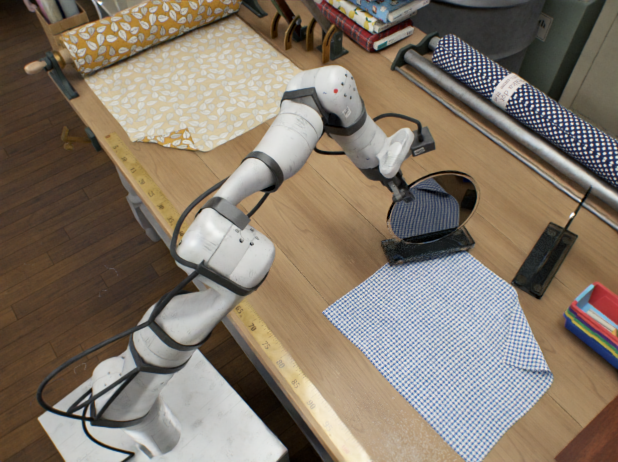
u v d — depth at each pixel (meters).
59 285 2.169
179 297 0.749
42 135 2.686
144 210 2.047
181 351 0.739
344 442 0.948
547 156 1.289
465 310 1.098
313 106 0.797
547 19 2.414
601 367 1.023
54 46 2.703
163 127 1.432
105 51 1.495
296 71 1.564
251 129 1.423
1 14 3.329
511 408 0.979
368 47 1.588
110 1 2.998
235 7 1.670
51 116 2.769
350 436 0.954
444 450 0.938
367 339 1.063
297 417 1.577
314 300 1.117
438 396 0.994
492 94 1.366
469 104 1.413
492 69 1.363
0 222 2.364
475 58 1.390
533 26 2.125
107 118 1.457
